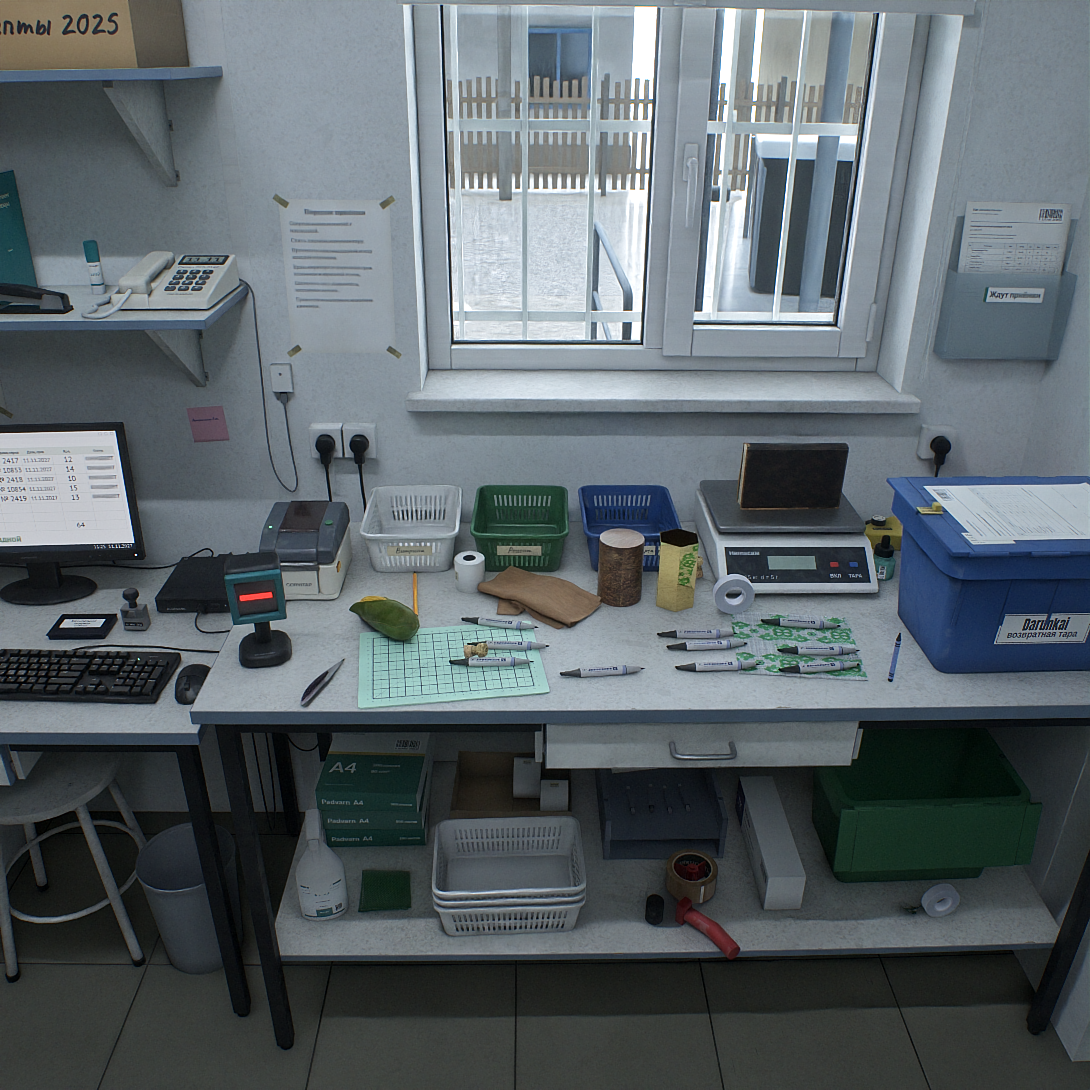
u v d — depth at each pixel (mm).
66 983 2024
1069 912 1798
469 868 1958
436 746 2420
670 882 1945
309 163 1794
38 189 1802
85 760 1974
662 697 1532
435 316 2081
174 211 1827
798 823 2146
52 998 1990
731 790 2243
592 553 1880
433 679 1565
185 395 1993
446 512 2063
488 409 1970
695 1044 1921
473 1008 1991
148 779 2451
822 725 1539
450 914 1820
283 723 1500
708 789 2157
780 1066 1877
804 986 2044
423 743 2140
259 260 1873
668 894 1959
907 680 1579
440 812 2169
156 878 2061
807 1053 1902
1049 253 1884
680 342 2096
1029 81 1752
